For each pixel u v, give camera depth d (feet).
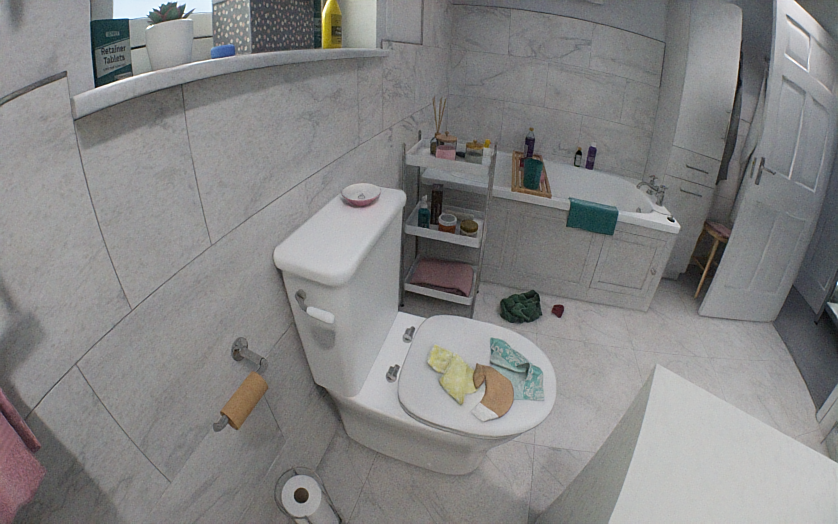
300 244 2.124
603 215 4.909
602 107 6.278
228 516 1.633
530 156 6.899
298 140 2.233
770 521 0.397
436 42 5.555
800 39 2.129
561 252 5.507
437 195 5.002
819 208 2.998
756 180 3.608
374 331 2.767
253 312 1.978
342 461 3.218
